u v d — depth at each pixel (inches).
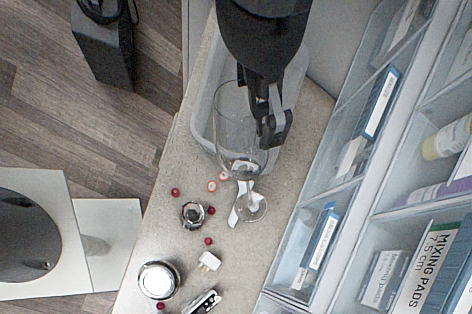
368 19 21.86
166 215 27.45
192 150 26.91
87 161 53.01
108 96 51.97
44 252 26.77
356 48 24.28
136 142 54.74
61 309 57.02
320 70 27.72
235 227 29.83
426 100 13.14
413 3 15.54
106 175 54.39
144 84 53.23
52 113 50.12
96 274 57.13
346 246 14.35
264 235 31.03
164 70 53.74
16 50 47.19
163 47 53.00
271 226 31.05
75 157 52.34
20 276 26.73
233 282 31.11
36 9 46.86
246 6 6.81
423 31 13.61
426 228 10.30
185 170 27.10
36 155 50.64
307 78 28.79
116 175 54.89
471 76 11.01
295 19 7.53
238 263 30.81
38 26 47.38
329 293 14.65
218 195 28.56
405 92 13.48
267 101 11.23
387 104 14.11
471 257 7.42
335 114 21.20
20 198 26.25
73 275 29.74
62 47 48.80
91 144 52.66
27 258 25.25
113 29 41.48
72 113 50.93
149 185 57.02
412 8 15.45
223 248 29.93
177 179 27.05
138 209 56.92
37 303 55.53
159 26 52.21
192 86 25.79
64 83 49.80
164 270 22.08
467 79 11.15
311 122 29.89
